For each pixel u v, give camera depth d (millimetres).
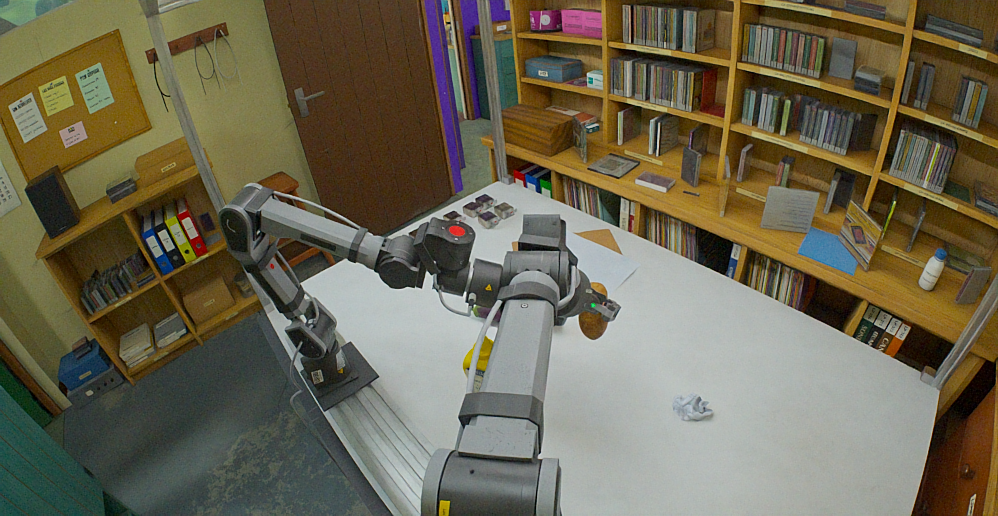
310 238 649
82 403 1651
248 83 2033
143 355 1838
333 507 1332
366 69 2260
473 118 4423
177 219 1781
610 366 893
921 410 642
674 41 1181
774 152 1253
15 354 1373
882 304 815
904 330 816
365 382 856
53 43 1244
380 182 2603
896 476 554
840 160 951
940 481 635
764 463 654
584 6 1539
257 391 1784
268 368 1901
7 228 1322
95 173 1611
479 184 3223
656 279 1101
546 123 1525
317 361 811
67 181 1512
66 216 1391
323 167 2299
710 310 987
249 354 1982
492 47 1346
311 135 2180
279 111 2215
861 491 557
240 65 1964
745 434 711
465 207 1437
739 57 1063
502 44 3751
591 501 657
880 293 815
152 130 1761
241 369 1899
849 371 769
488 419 289
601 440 753
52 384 1559
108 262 1781
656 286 1079
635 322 988
